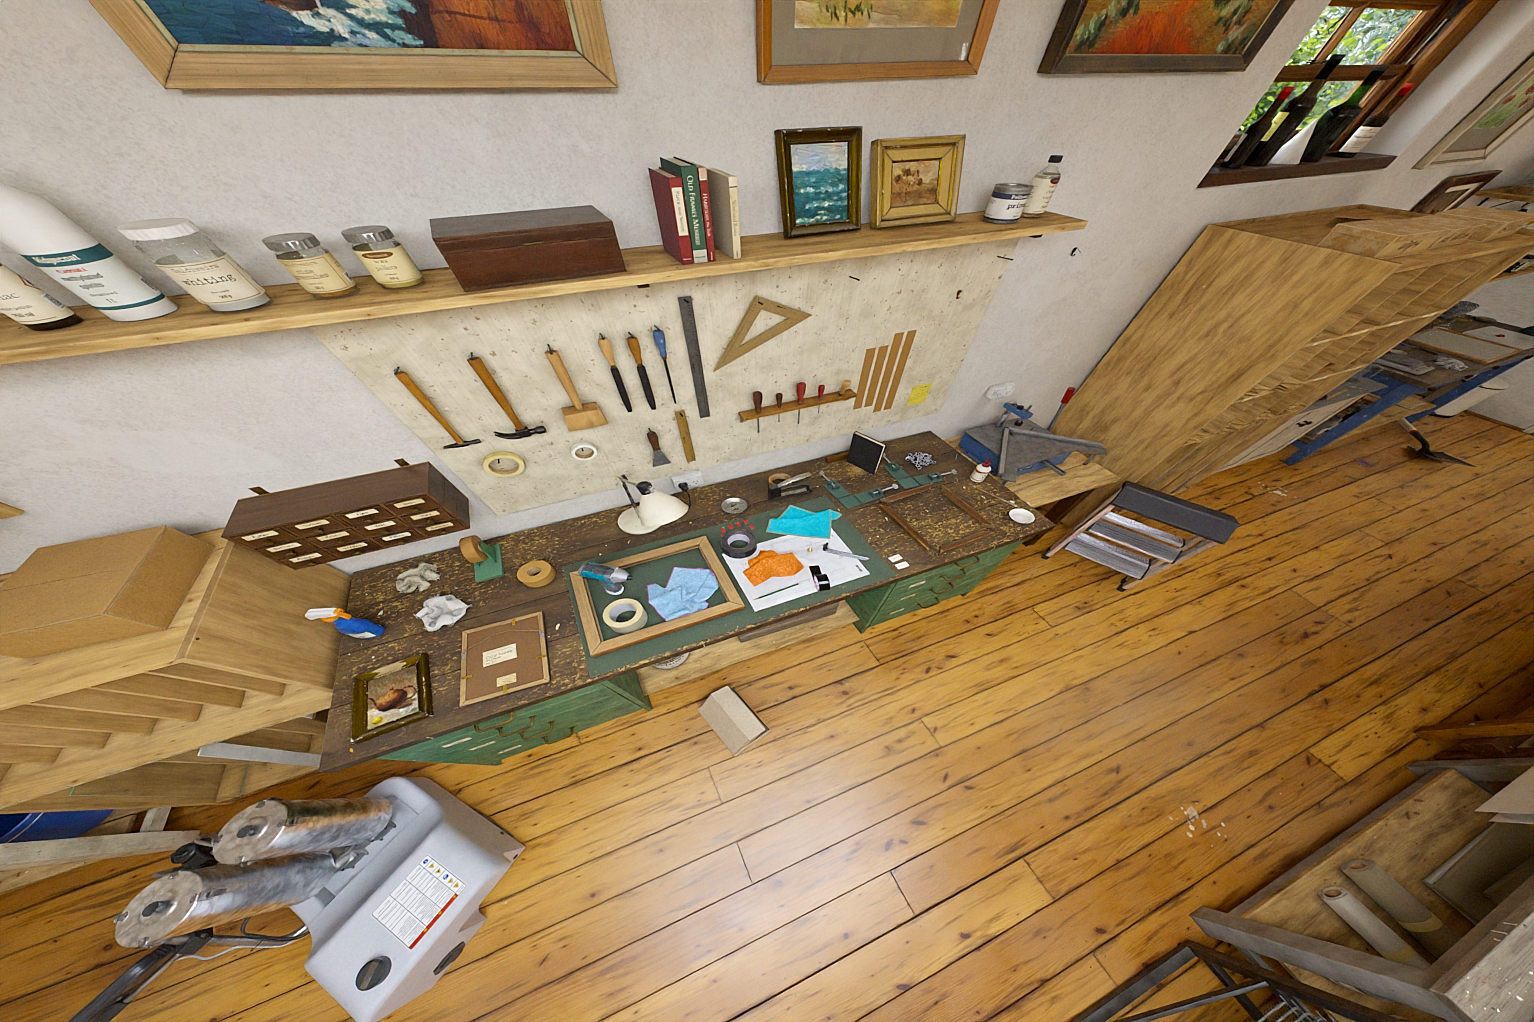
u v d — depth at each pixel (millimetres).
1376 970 1068
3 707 917
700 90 874
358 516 1231
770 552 1602
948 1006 1388
